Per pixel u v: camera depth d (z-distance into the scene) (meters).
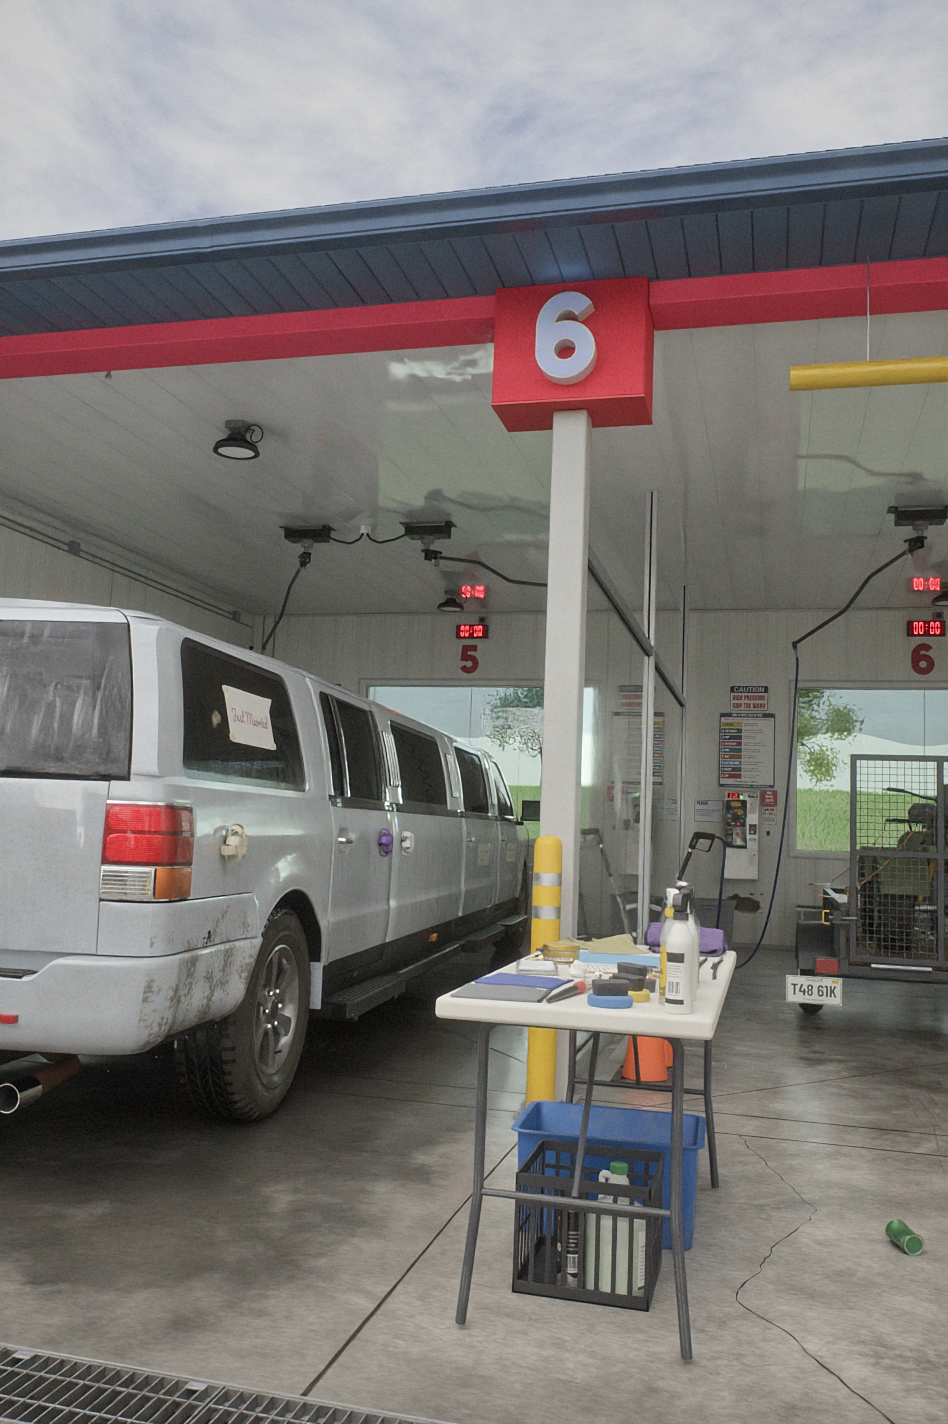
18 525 9.519
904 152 4.022
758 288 4.764
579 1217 2.735
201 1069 3.952
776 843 11.988
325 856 4.761
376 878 5.566
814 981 6.546
